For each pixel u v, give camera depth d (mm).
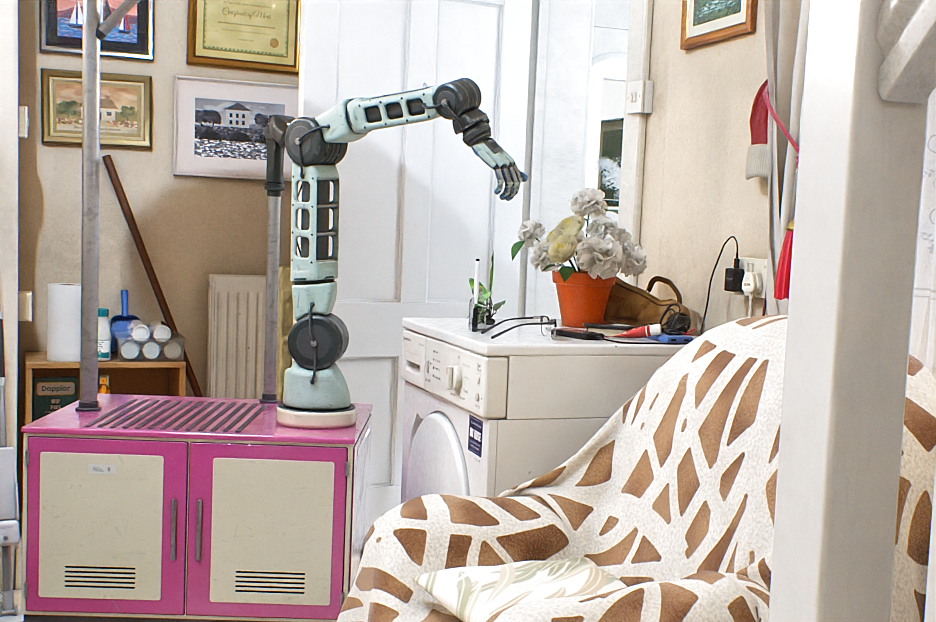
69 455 2793
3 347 3401
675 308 3026
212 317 4075
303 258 2907
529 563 2262
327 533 2823
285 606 2839
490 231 4177
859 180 1079
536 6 4207
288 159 4198
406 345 3075
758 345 2253
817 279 1115
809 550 1126
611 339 2767
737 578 1928
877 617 1137
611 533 2404
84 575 2822
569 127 4298
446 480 2765
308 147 2842
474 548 2334
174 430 2813
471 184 4121
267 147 3205
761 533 1997
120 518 2810
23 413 4001
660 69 3316
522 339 2681
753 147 2793
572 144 4309
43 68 3892
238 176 4140
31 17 3882
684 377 2384
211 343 4085
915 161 1097
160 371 4113
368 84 3893
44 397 3927
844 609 1123
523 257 4291
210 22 4059
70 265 4001
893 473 1126
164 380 4121
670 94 3264
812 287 1122
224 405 3187
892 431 1121
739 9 2933
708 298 2962
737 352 2289
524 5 4136
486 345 2556
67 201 3977
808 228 1128
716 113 3051
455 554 2318
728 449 2162
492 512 2398
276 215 3216
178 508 2811
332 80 3817
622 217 3475
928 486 1948
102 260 4034
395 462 4075
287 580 2832
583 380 2643
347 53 3846
